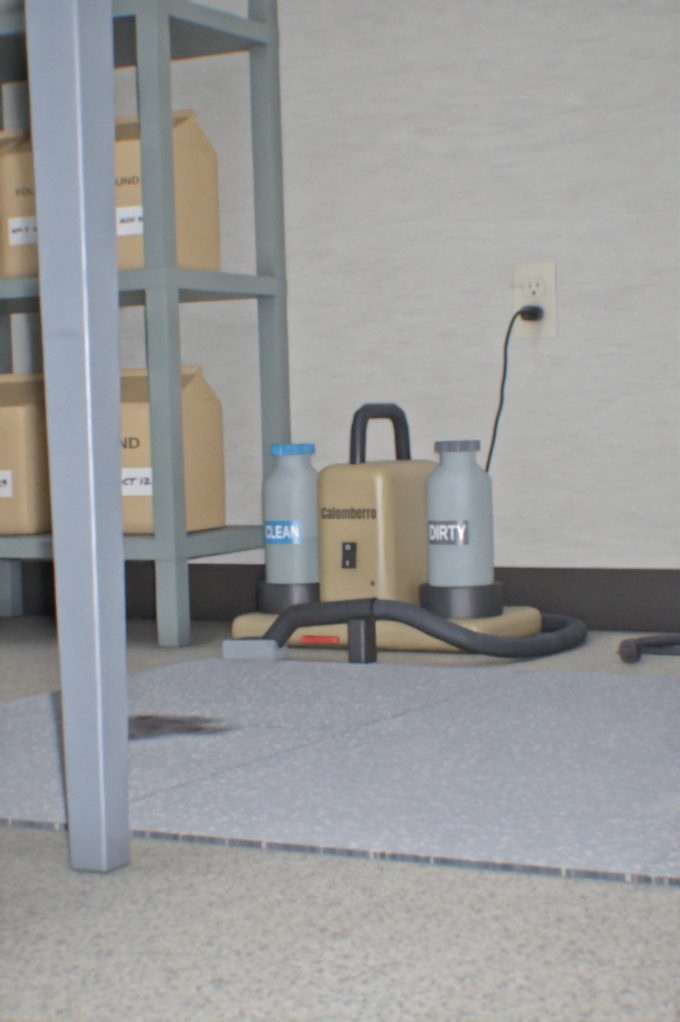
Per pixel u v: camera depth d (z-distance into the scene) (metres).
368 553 2.836
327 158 3.191
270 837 1.573
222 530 3.148
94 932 1.320
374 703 2.282
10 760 1.970
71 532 1.482
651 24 2.919
